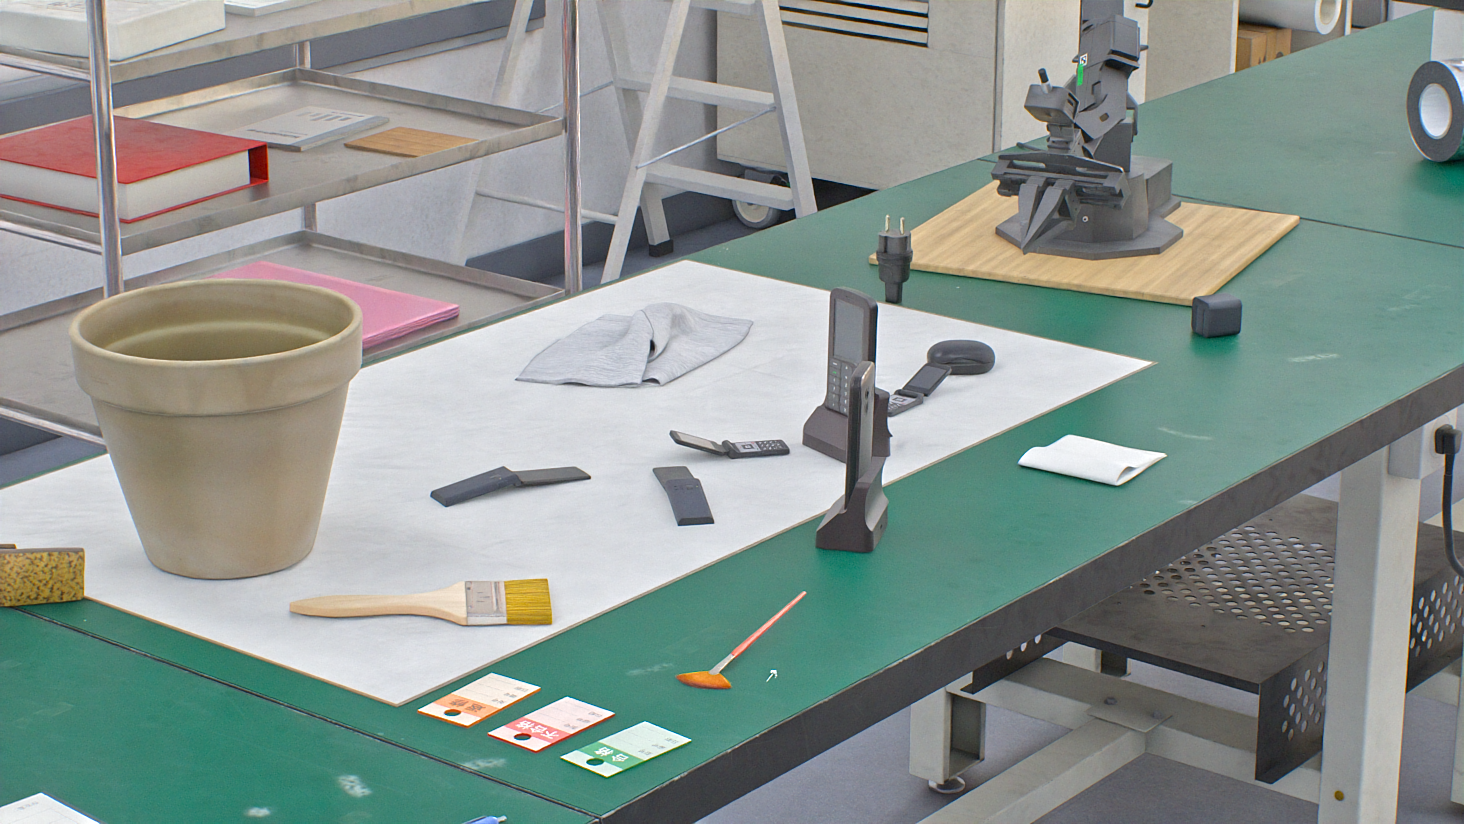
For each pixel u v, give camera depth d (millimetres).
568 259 4703
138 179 4156
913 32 6406
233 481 2681
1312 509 4288
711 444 3046
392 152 4515
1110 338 3415
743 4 6097
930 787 4215
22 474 5377
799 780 4238
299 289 2831
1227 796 4195
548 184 6468
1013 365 3321
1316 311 3513
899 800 4181
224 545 2714
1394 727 3799
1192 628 3889
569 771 2375
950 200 3965
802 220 3872
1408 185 4042
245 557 2725
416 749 2412
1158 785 4226
